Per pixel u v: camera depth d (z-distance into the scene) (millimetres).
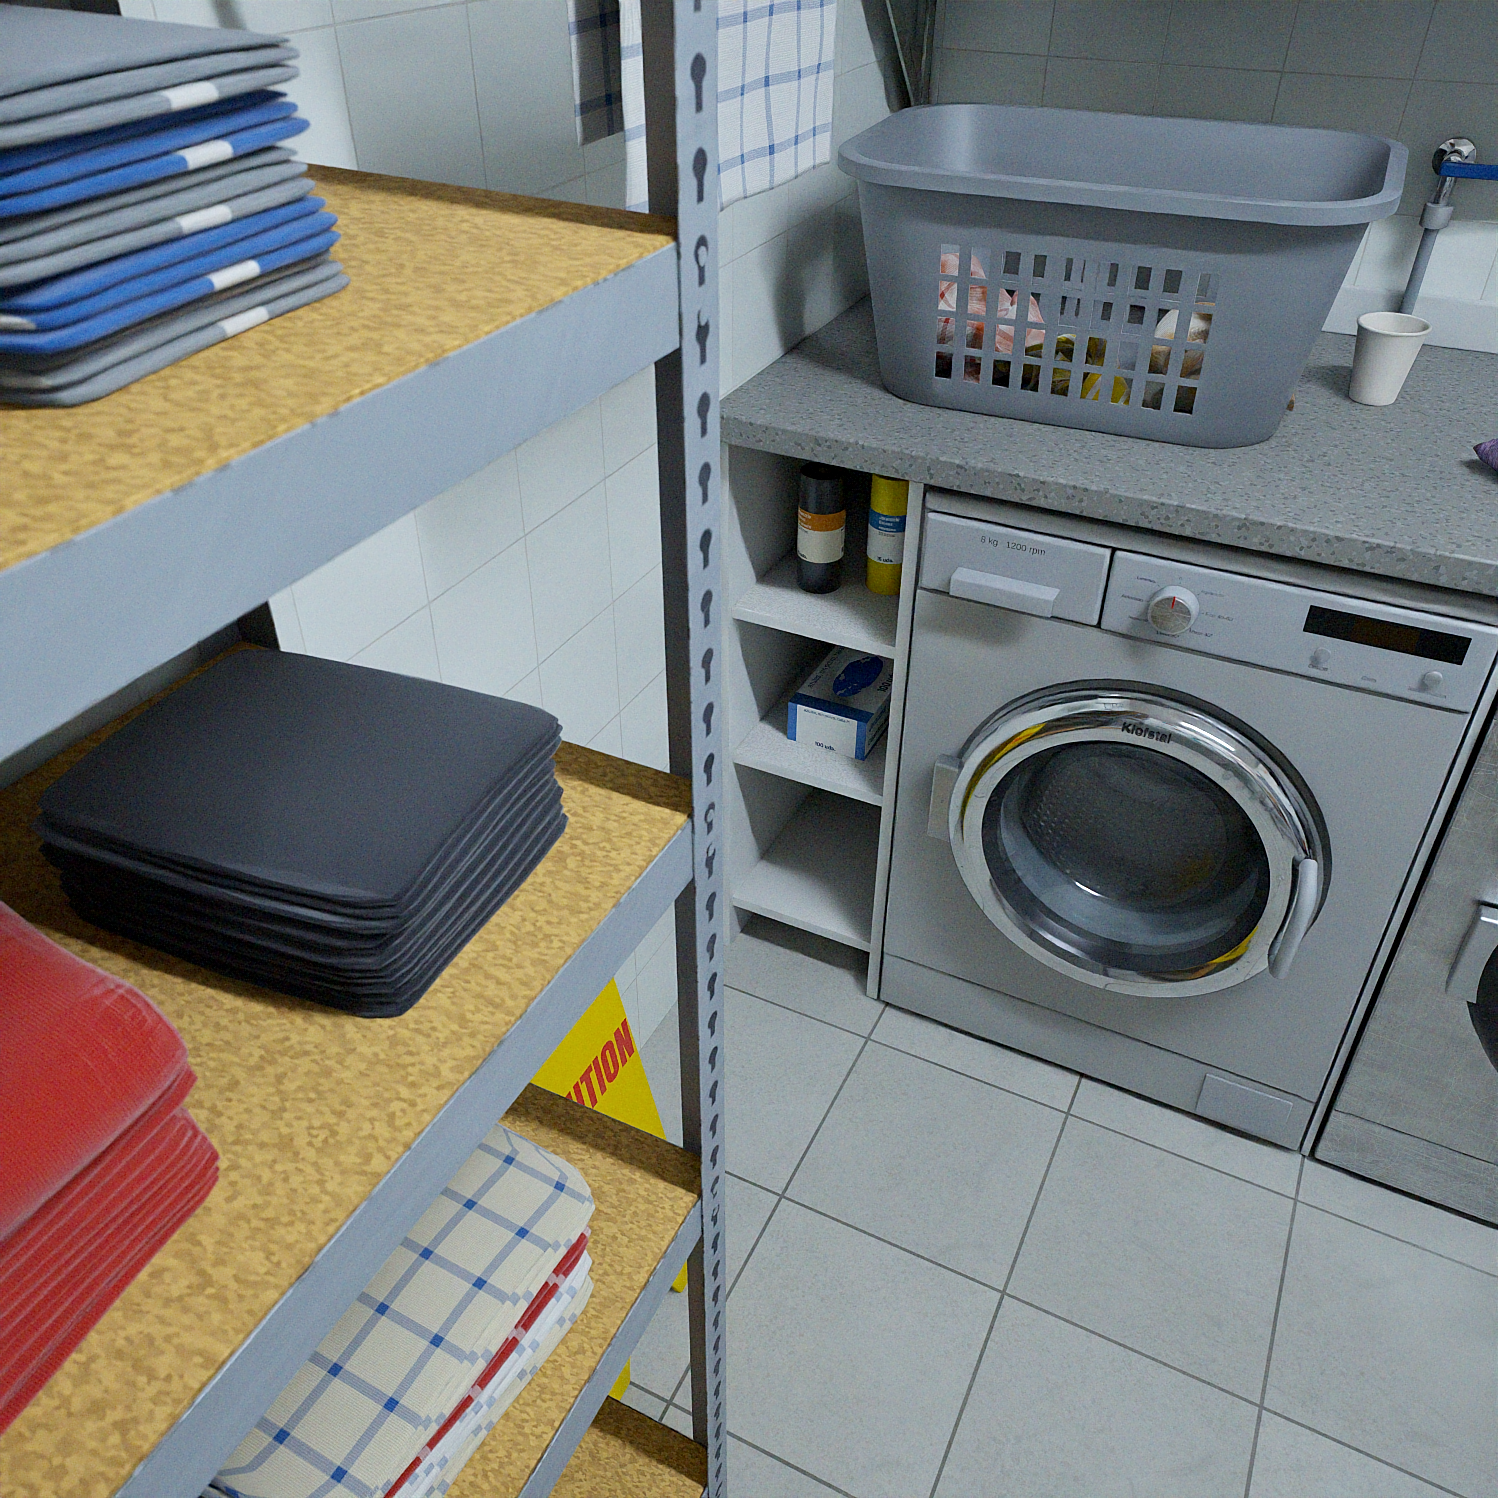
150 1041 515
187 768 706
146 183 436
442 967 687
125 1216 524
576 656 1434
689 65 568
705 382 658
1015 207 1368
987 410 1532
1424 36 1587
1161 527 1371
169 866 656
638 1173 1037
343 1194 582
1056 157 1646
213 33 459
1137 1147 1784
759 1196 1716
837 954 2076
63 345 410
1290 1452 1463
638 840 780
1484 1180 1651
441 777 700
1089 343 1518
